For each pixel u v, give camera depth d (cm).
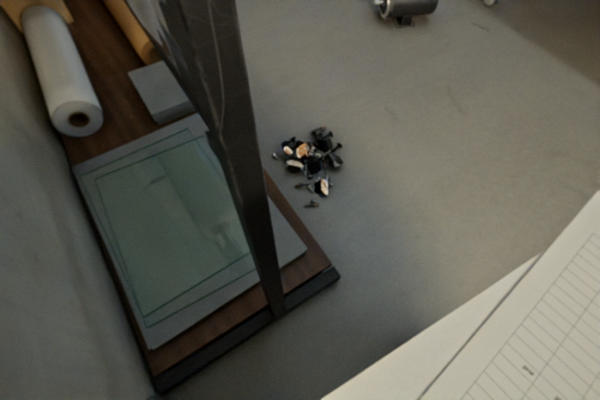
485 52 161.7
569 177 124.9
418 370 21.6
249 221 43.2
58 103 106.6
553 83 151.8
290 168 119.1
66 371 53.5
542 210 117.1
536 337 22.8
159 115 118.9
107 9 157.4
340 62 154.2
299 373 88.5
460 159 127.5
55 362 52.1
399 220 113.1
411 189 119.7
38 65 117.4
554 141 133.8
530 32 171.4
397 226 111.9
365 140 130.7
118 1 139.1
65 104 107.1
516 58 160.2
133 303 87.5
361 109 139.3
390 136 132.2
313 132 129.7
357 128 133.8
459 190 120.2
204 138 116.8
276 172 121.5
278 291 73.6
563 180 124.1
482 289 101.9
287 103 139.5
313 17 171.5
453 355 22.1
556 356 22.2
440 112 140.0
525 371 21.7
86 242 92.4
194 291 89.7
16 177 72.9
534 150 131.1
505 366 21.8
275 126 132.8
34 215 71.5
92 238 98.8
